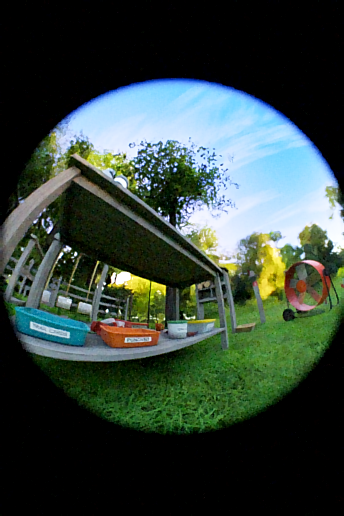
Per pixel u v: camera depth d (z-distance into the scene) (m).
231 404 0.121
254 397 0.119
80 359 0.117
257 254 17.863
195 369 0.392
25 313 0.082
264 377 0.187
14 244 0.088
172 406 0.149
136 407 0.125
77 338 0.156
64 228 0.433
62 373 0.151
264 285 14.431
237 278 17.863
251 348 0.532
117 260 0.810
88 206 0.387
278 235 22.042
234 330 1.258
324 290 0.515
